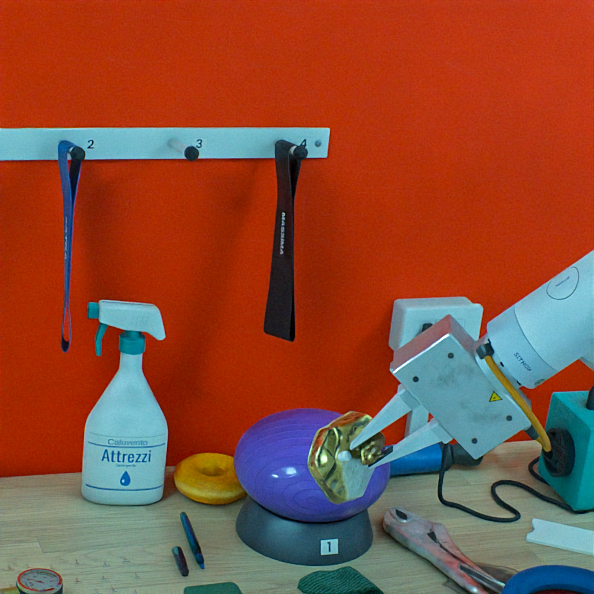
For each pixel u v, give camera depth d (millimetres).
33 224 2070
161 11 2019
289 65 2102
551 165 2286
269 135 2123
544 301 1592
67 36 1992
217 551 2050
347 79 2136
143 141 2070
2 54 1974
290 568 2029
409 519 2140
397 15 2124
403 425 2369
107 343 2166
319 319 2257
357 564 2053
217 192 2136
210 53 2061
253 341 2237
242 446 2059
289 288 2120
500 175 2265
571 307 1574
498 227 2295
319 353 2278
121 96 2044
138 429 2095
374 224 2229
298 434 2030
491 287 2329
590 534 2173
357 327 2282
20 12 1962
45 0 1967
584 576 1964
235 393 2258
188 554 2036
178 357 2209
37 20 1973
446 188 2245
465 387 1644
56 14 1978
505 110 2229
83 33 1998
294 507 2002
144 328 2061
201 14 2038
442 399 1653
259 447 2032
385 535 2129
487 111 2221
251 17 2060
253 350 2242
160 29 2028
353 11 2102
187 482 2151
